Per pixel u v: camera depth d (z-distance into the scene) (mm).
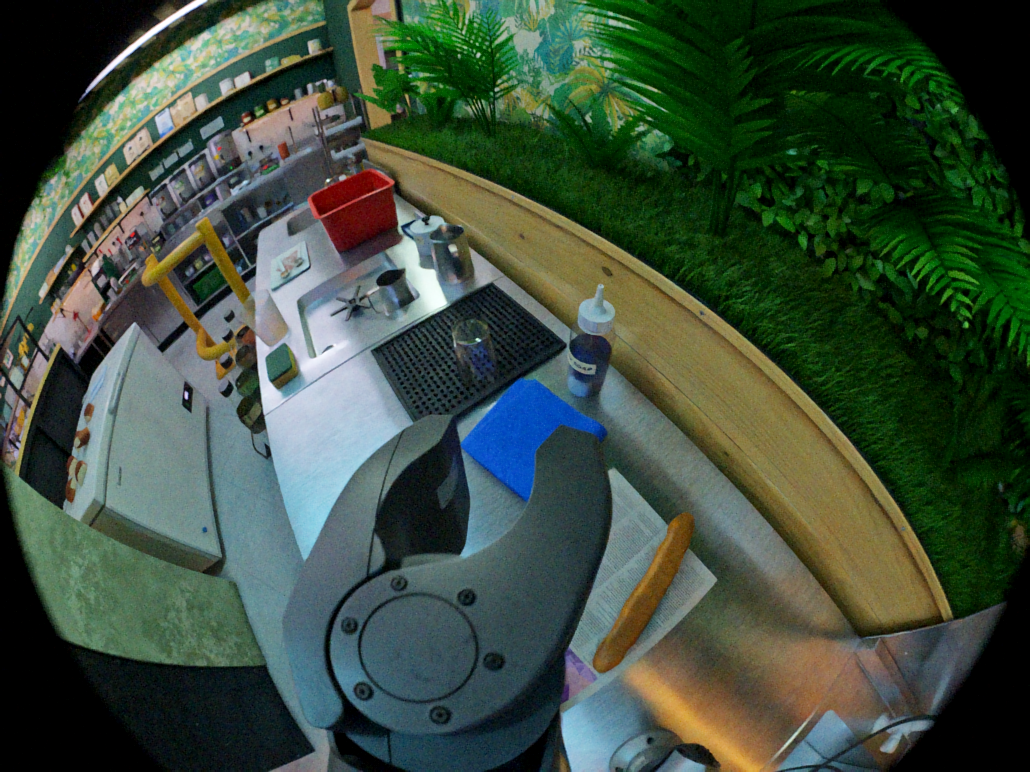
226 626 740
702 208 487
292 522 432
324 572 66
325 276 806
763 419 367
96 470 418
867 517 242
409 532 106
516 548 77
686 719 250
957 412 124
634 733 250
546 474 102
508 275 779
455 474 141
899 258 245
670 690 283
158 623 389
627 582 382
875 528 230
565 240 530
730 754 189
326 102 1568
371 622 57
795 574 345
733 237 410
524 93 737
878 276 291
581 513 87
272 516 1225
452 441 139
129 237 1214
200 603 682
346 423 536
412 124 1038
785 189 373
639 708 274
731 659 293
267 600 986
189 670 381
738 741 201
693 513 428
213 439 1462
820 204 324
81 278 872
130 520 528
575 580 68
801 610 308
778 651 280
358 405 557
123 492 546
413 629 57
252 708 511
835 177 272
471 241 844
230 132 1530
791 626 298
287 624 51
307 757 530
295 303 750
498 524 438
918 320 260
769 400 346
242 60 1096
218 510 1210
